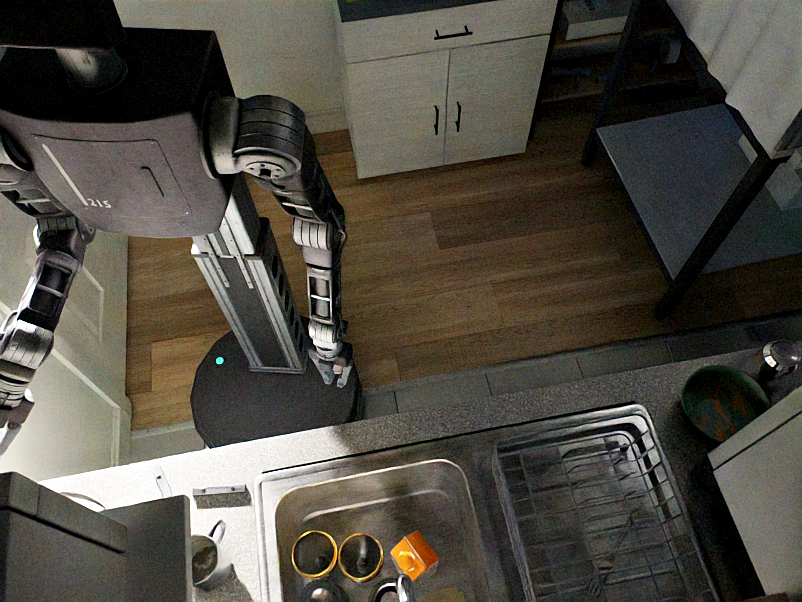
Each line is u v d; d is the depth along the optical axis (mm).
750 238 2330
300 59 2586
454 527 1392
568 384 1363
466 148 2650
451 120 2497
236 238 1461
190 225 1082
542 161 2820
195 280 2560
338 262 1374
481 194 2740
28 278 1770
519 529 1229
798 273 2526
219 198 1043
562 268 2557
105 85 899
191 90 900
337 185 2777
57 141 915
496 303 2487
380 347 2406
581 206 2700
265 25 2429
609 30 2464
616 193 2729
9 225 1719
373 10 2023
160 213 1046
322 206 1205
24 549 539
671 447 1295
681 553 1202
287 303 1817
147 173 959
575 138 2880
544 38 2245
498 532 1227
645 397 1346
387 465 1285
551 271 2551
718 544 1208
